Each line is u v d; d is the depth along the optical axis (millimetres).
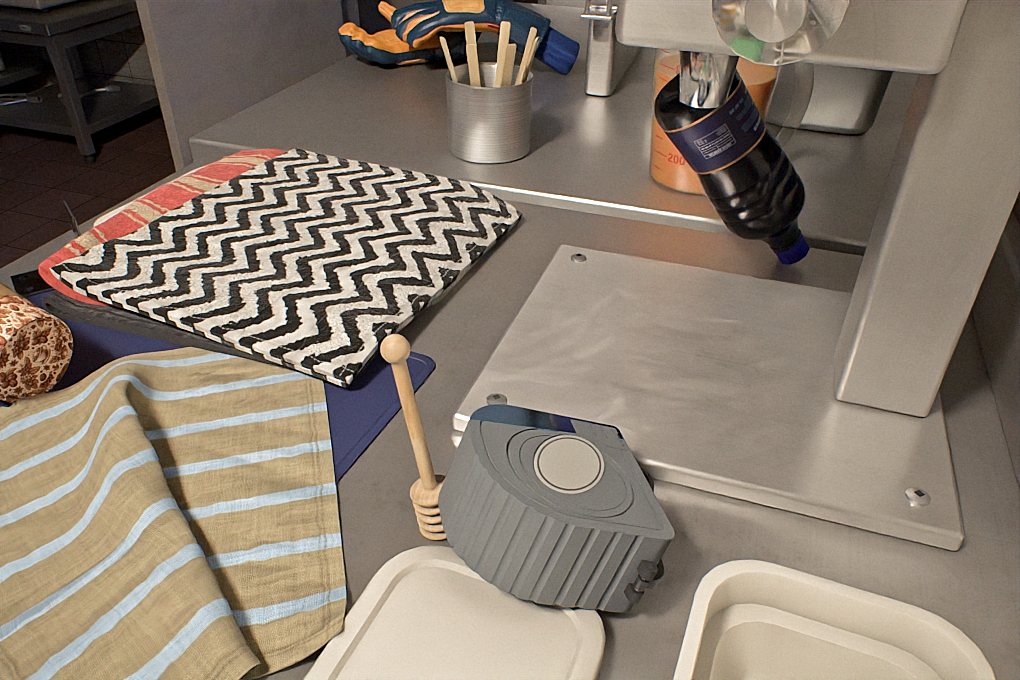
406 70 1032
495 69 795
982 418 457
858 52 328
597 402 446
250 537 373
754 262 610
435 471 416
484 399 447
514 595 339
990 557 373
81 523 374
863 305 415
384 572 345
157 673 307
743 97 527
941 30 315
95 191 2826
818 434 426
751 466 404
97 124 3023
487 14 960
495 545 315
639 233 649
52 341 462
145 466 385
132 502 368
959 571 366
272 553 365
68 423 439
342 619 325
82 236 551
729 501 401
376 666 310
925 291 398
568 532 306
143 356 486
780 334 506
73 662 312
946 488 393
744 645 302
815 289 554
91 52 3463
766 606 300
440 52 1048
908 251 390
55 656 315
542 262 606
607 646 331
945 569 367
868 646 288
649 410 441
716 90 393
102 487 379
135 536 358
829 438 423
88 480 392
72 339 466
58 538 371
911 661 282
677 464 405
